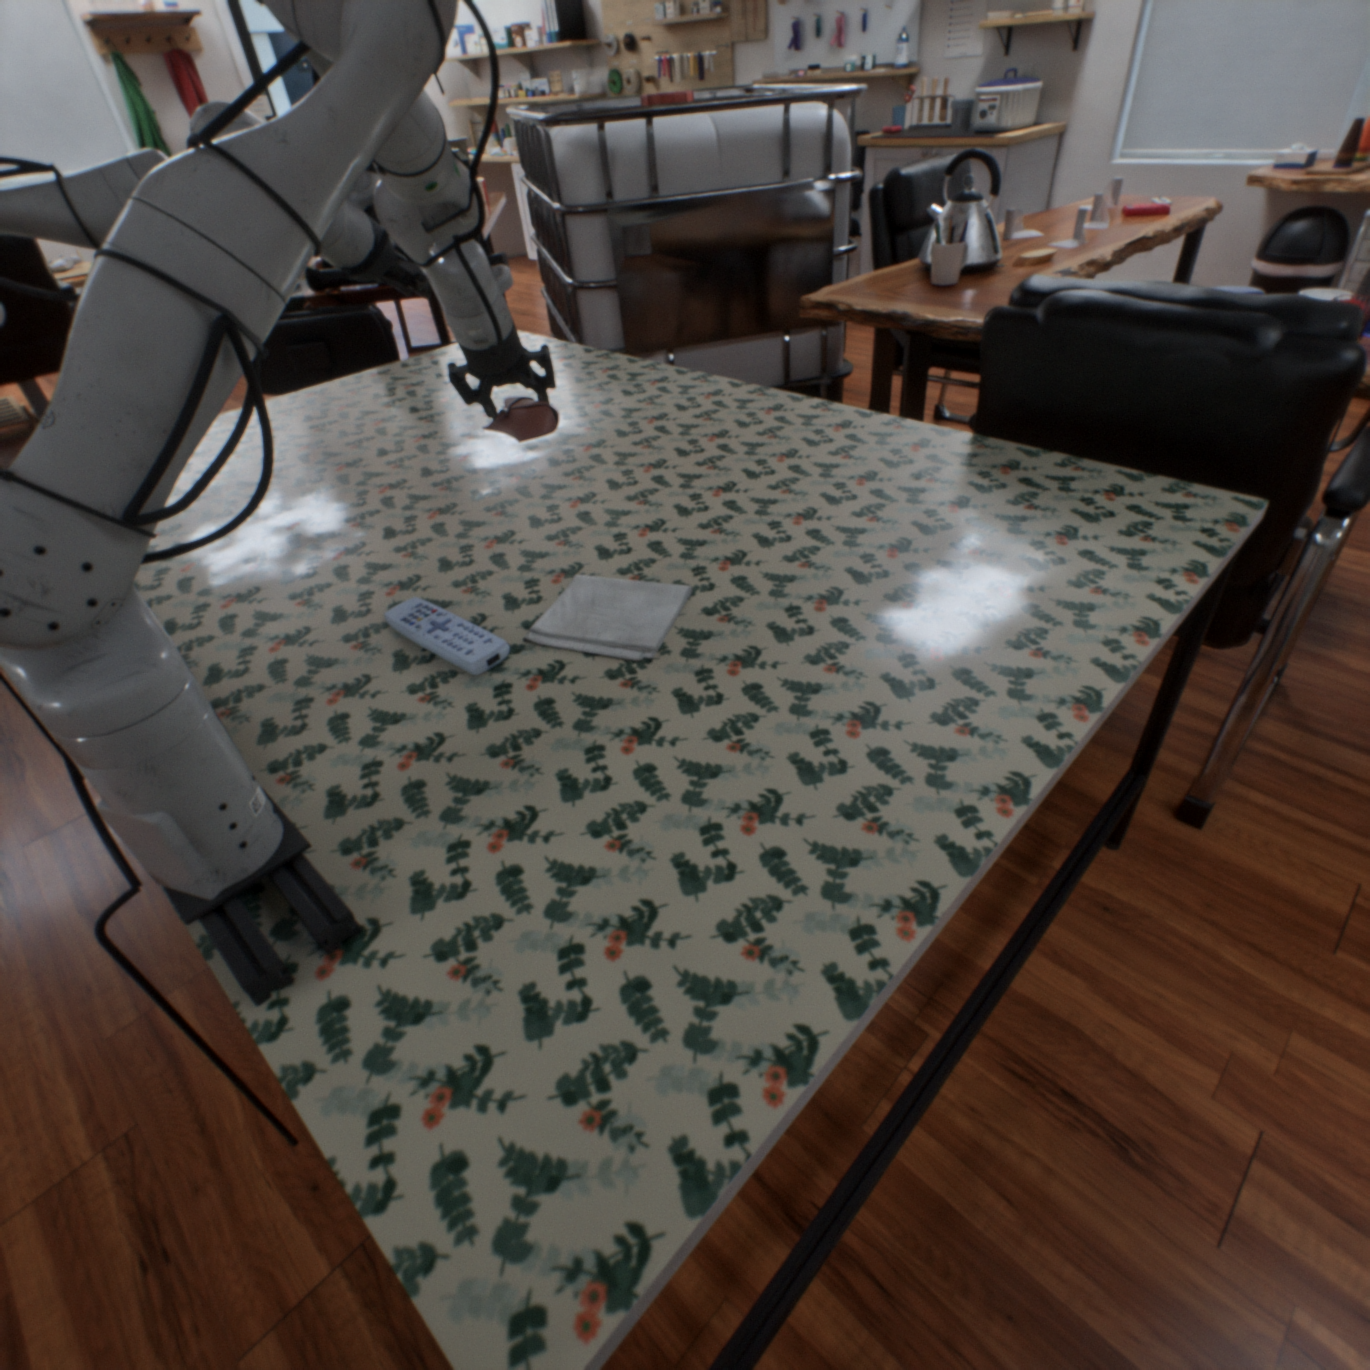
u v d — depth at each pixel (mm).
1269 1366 936
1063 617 910
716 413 1514
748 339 2734
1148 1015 1277
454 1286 444
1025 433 1359
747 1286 1032
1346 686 1860
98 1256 1110
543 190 2728
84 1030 1386
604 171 2304
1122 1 3522
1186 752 1728
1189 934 1384
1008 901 1463
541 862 680
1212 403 1129
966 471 1235
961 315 1839
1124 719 1824
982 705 800
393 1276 1067
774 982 577
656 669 886
